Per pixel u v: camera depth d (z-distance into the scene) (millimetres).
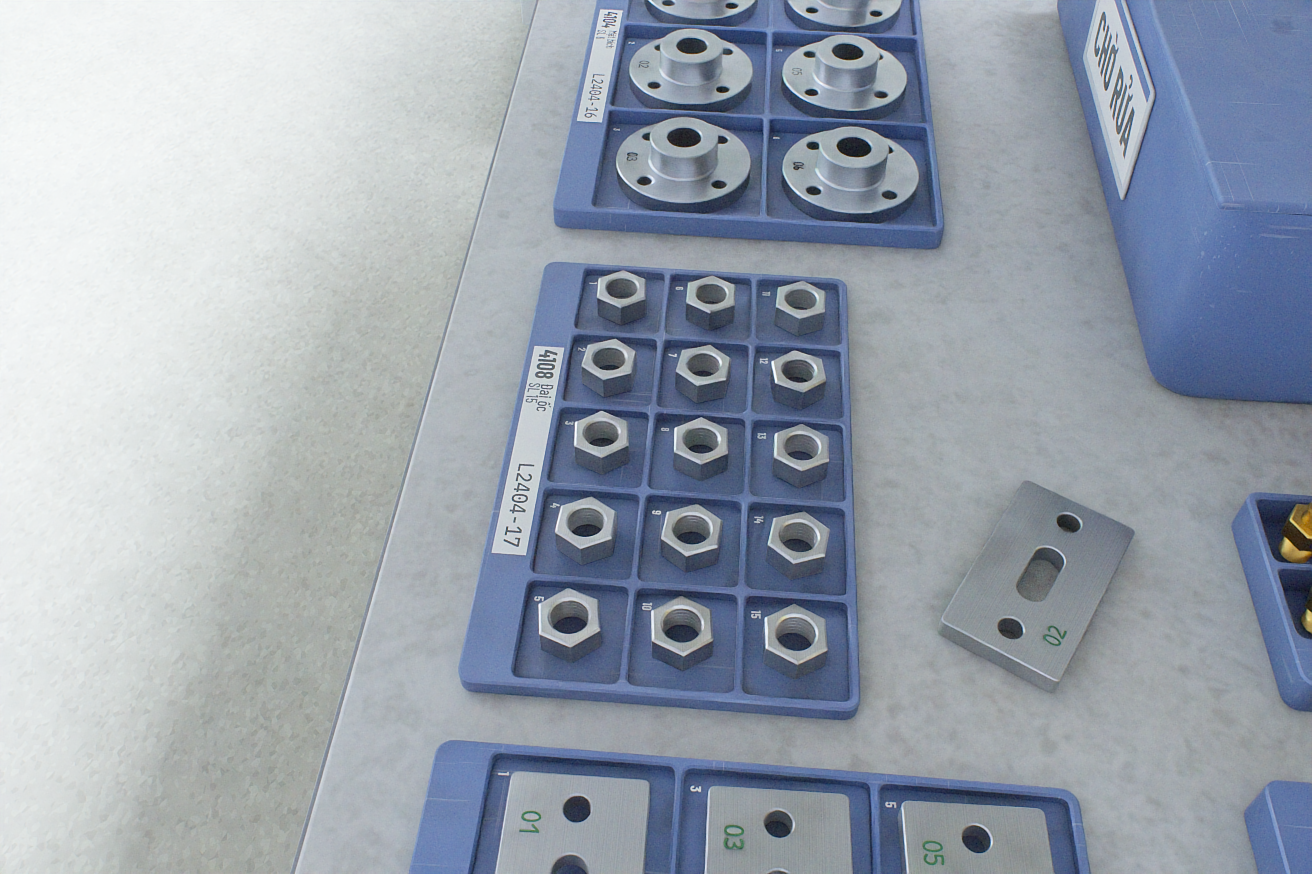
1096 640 390
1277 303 413
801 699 367
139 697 618
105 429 735
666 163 523
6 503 698
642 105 578
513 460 427
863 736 367
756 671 378
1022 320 487
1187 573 407
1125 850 345
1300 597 398
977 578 395
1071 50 599
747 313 484
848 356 463
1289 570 391
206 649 636
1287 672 373
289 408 748
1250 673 382
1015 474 435
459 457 437
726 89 577
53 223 861
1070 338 480
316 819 348
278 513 695
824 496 423
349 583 664
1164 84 453
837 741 366
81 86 973
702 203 519
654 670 378
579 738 365
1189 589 403
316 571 669
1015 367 470
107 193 884
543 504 417
